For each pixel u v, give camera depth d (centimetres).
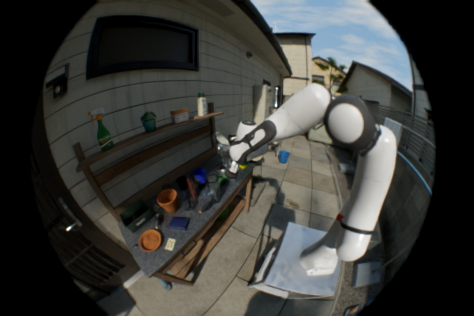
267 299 52.7
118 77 41.8
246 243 115.1
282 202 167.9
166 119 83.5
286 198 174.3
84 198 32.9
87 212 33.2
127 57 42.3
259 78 218.0
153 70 60.6
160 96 73.1
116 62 37.5
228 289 66.5
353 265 48.7
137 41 41.5
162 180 83.9
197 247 93.2
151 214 60.3
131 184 66.7
